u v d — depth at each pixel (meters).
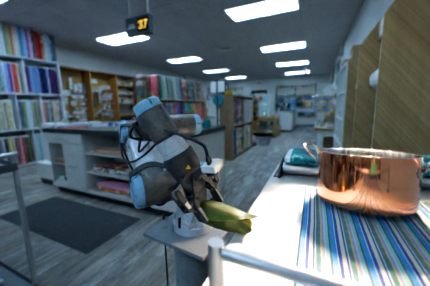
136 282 1.434
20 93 4.268
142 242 1.860
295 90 12.431
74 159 2.748
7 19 3.907
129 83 7.105
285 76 12.288
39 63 4.786
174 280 1.444
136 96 4.845
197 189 0.483
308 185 0.804
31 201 2.747
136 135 0.551
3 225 2.183
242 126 5.214
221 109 4.535
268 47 6.094
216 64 8.420
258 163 4.350
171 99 5.377
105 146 2.937
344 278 0.369
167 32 4.743
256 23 4.332
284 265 0.252
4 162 1.179
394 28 0.995
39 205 2.605
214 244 0.284
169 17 3.958
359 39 3.634
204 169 0.445
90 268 1.568
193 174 0.480
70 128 2.708
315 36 5.226
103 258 1.671
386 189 0.515
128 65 7.652
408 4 0.963
